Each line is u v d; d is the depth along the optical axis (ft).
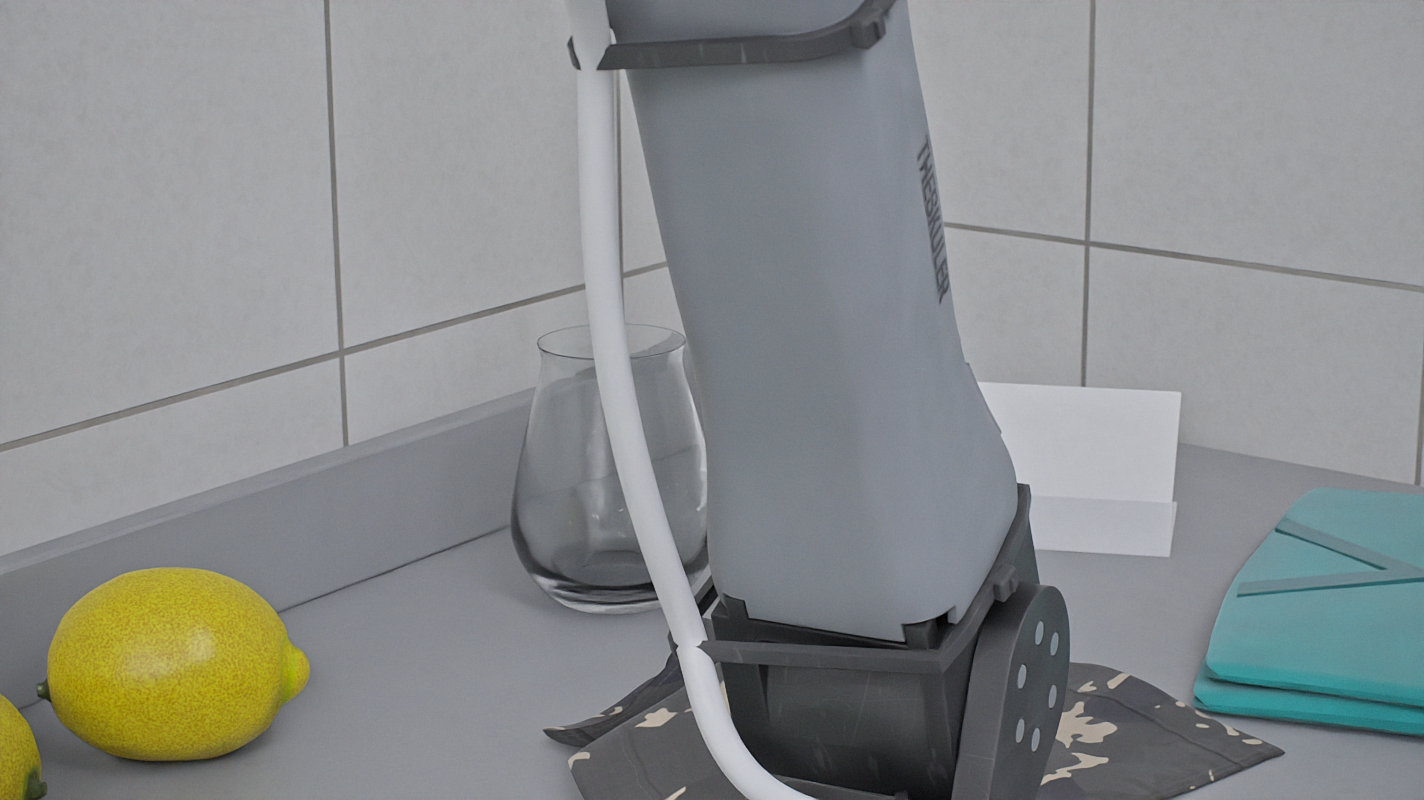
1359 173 4.022
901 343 1.661
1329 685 3.040
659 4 1.530
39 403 3.182
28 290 3.139
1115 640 3.368
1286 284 4.149
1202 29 4.141
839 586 1.770
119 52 3.198
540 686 3.223
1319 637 3.162
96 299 3.233
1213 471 4.143
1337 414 4.141
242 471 3.497
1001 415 3.878
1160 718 3.060
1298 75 4.051
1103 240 4.350
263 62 3.408
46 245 3.151
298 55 3.460
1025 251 4.455
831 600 1.780
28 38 3.074
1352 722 3.020
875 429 1.688
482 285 3.851
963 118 4.474
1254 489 4.040
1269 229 4.146
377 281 3.661
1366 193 4.022
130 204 3.255
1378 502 3.742
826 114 1.545
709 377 1.720
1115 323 4.372
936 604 1.760
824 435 1.704
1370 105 3.983
